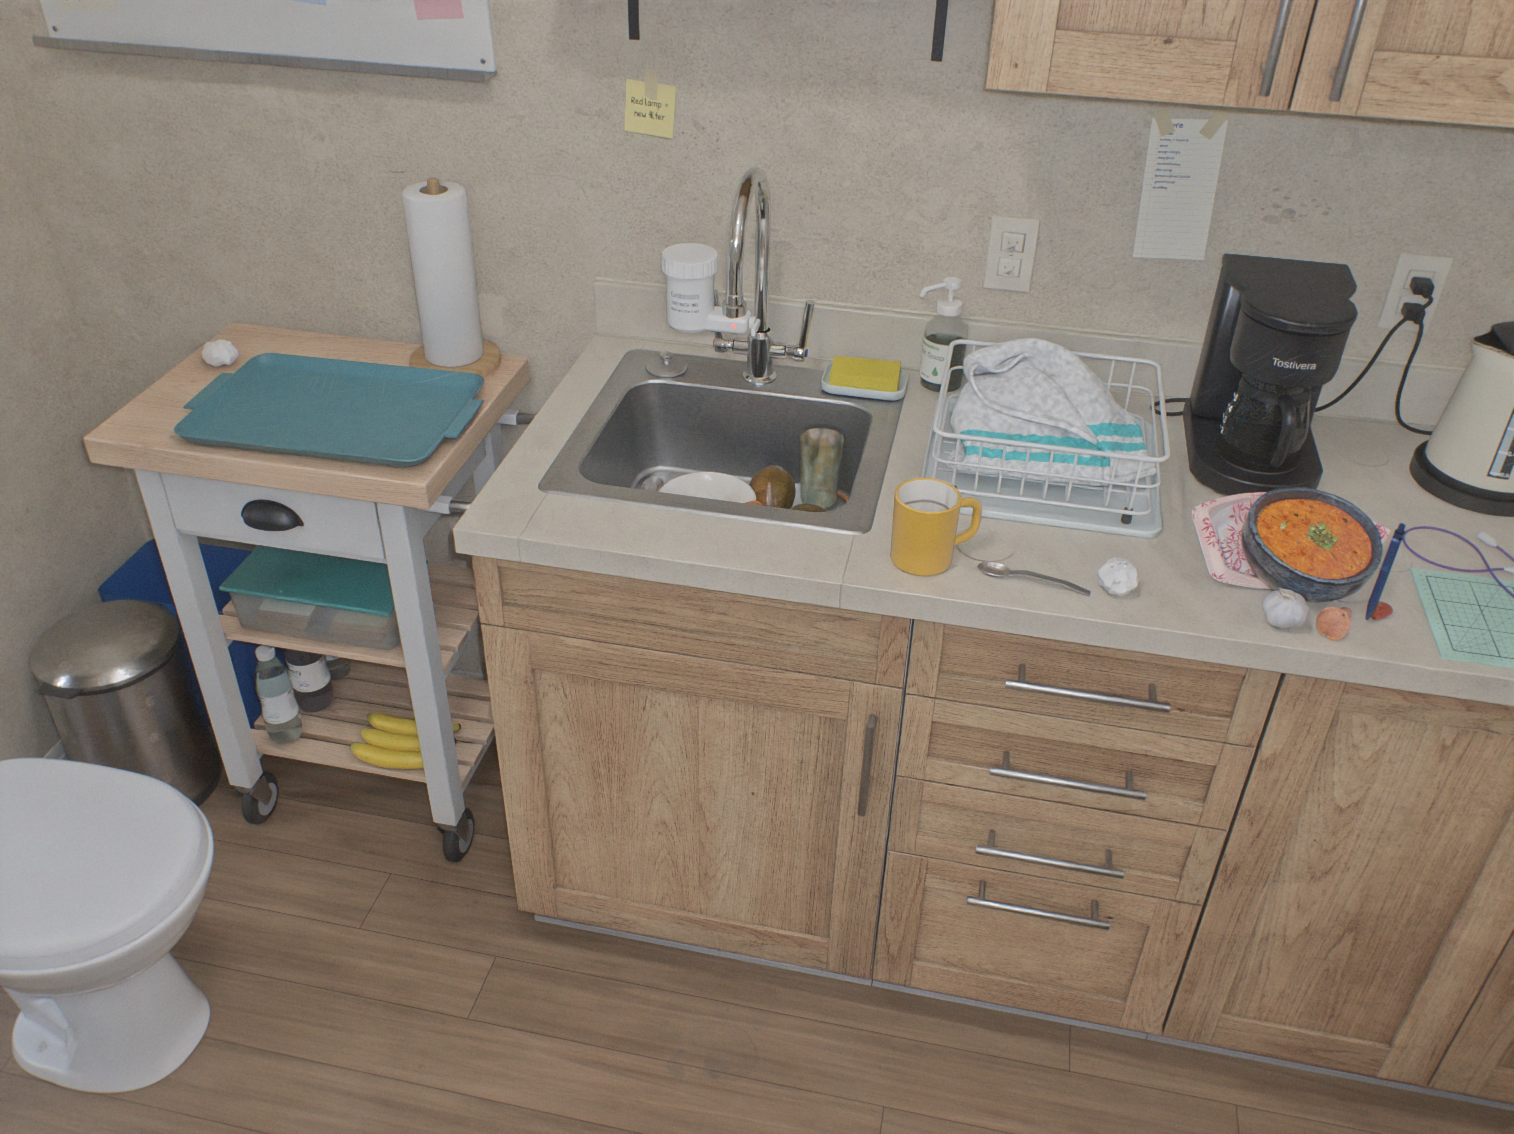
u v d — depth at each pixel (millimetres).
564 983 2150
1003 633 1606
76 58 2080
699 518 1684
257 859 2360
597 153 1978
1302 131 1741
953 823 1823
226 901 2280
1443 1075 1883
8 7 2056
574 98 1937
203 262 2249
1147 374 1966
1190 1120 1964
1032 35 1448
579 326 2157
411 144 2037
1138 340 1940
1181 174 1806
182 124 2106
